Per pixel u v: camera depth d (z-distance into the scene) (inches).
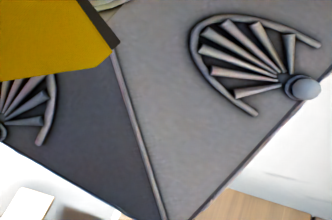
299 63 4.65
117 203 4.82
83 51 3.30
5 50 2.70
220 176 4.72
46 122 4.71
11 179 27.93
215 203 23.52
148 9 4.30
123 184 4.72
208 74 4.46
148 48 4.36
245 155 4.73
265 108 4.68
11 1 2.44
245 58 4.50
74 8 2.86
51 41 2.95
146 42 4.35
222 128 4.63
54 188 27.78
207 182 4.71
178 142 4.58
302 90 4.51
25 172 27.34
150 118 4.49
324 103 21.24
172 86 4.47
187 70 4.46
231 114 4.62
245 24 4.48
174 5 4.33
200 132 4.60
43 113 4.75
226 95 4.53
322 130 22.16
